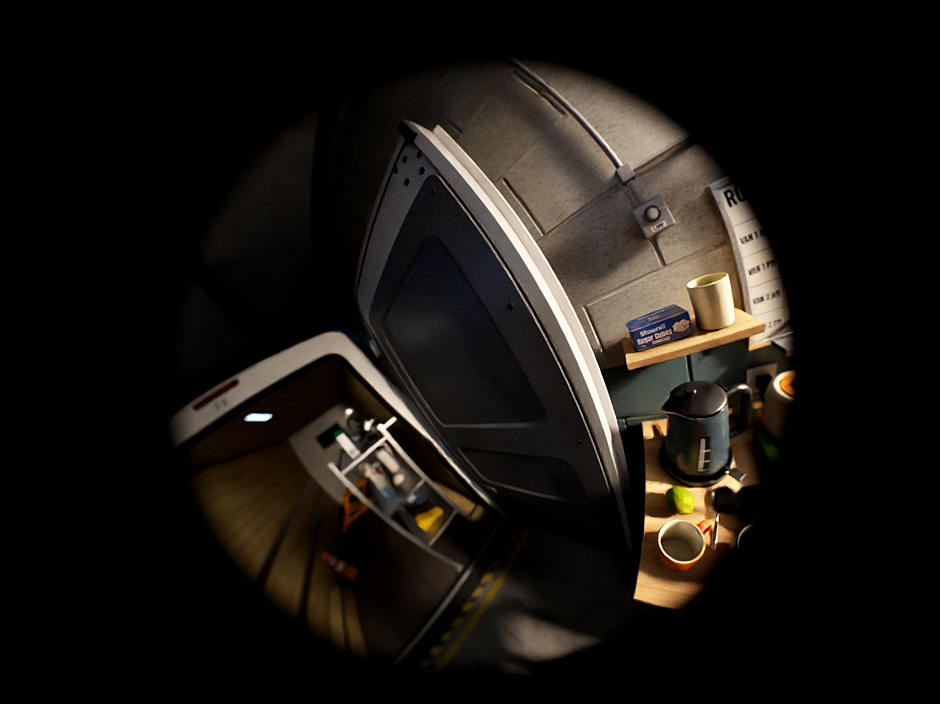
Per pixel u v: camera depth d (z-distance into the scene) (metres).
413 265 0.420
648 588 0.139
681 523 0.163
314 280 1.424
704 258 0.208
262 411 0.831
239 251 0.610
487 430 0.609
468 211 0.275
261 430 1.083
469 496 1.449
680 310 0.243
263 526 0.821
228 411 0.494
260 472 1.257
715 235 0.171
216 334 0.850
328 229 1.040
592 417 0.350
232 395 0.539
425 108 0.299
